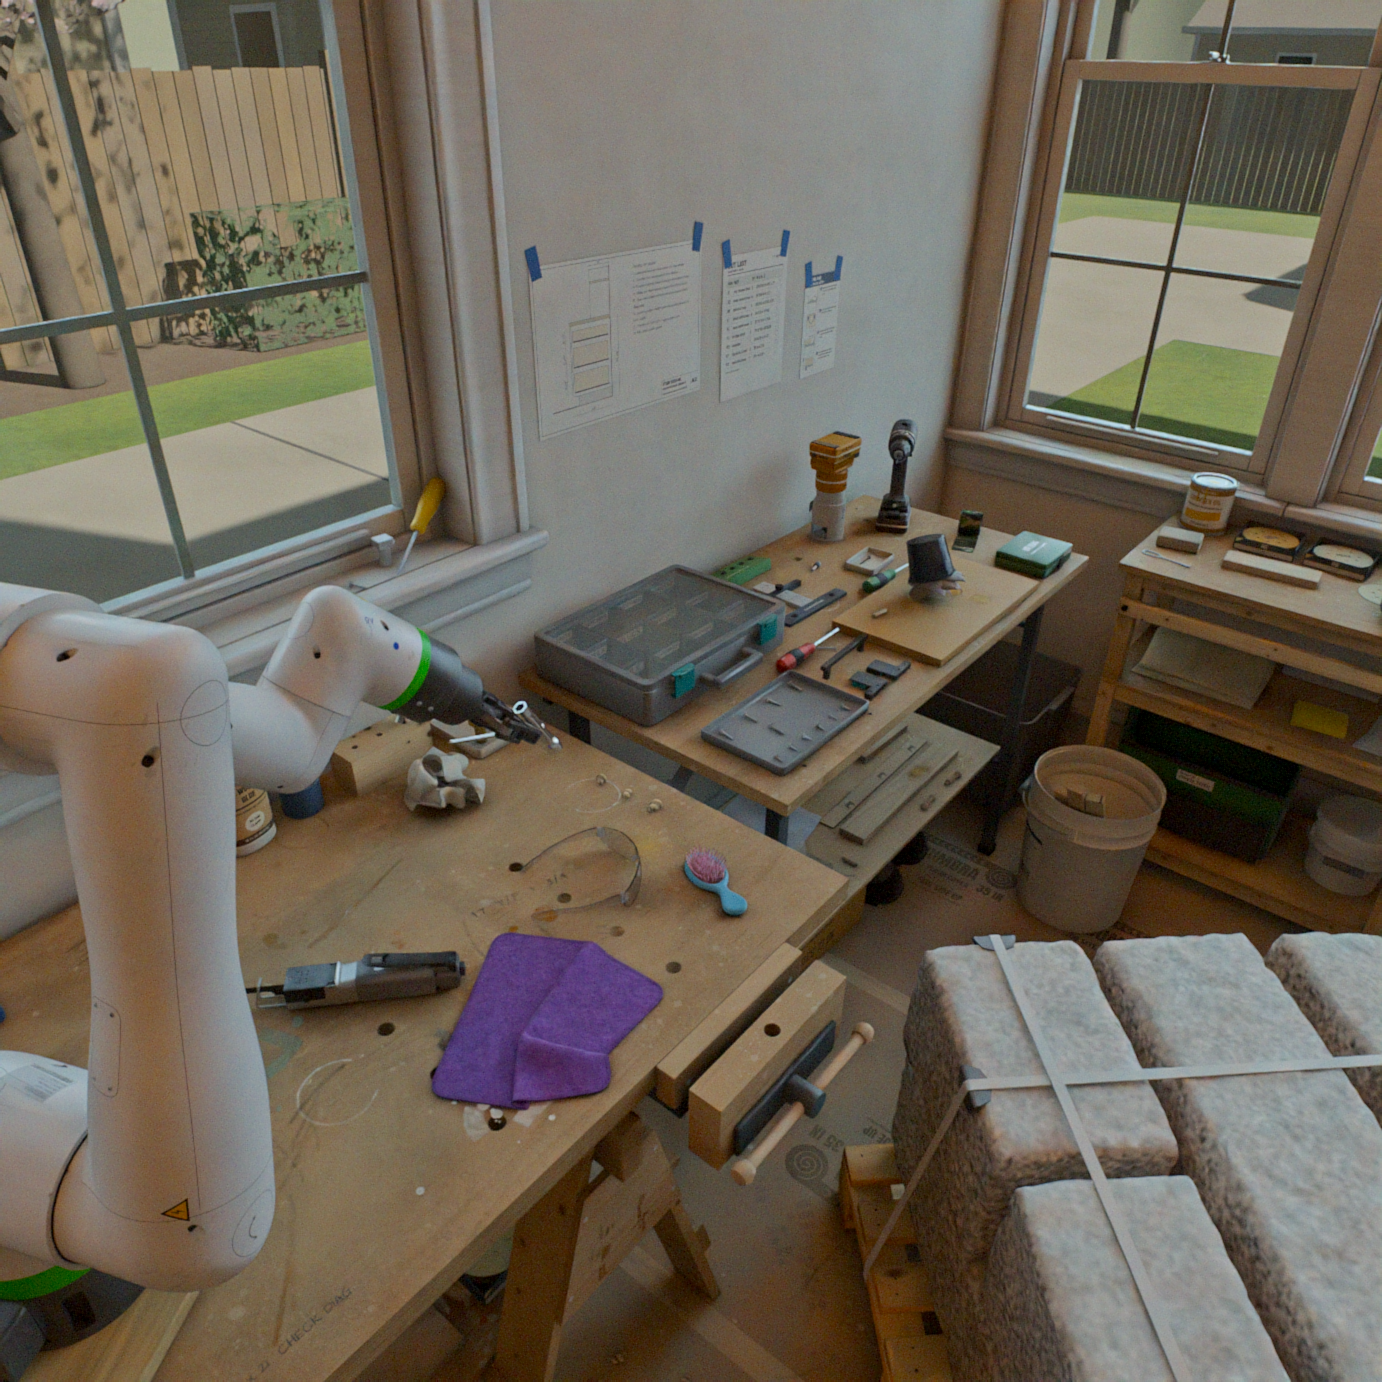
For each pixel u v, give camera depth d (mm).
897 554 2343
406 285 1534
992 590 2147
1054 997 1506
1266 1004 1489
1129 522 2772
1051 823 2406
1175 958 1569
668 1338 1704
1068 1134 1312
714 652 1797
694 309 1942
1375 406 2369
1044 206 2660
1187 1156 1345
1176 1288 1132
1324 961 1573
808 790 1592
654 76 1668
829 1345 1696
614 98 1620
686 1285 1780
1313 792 2732
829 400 2425
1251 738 2358
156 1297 901
